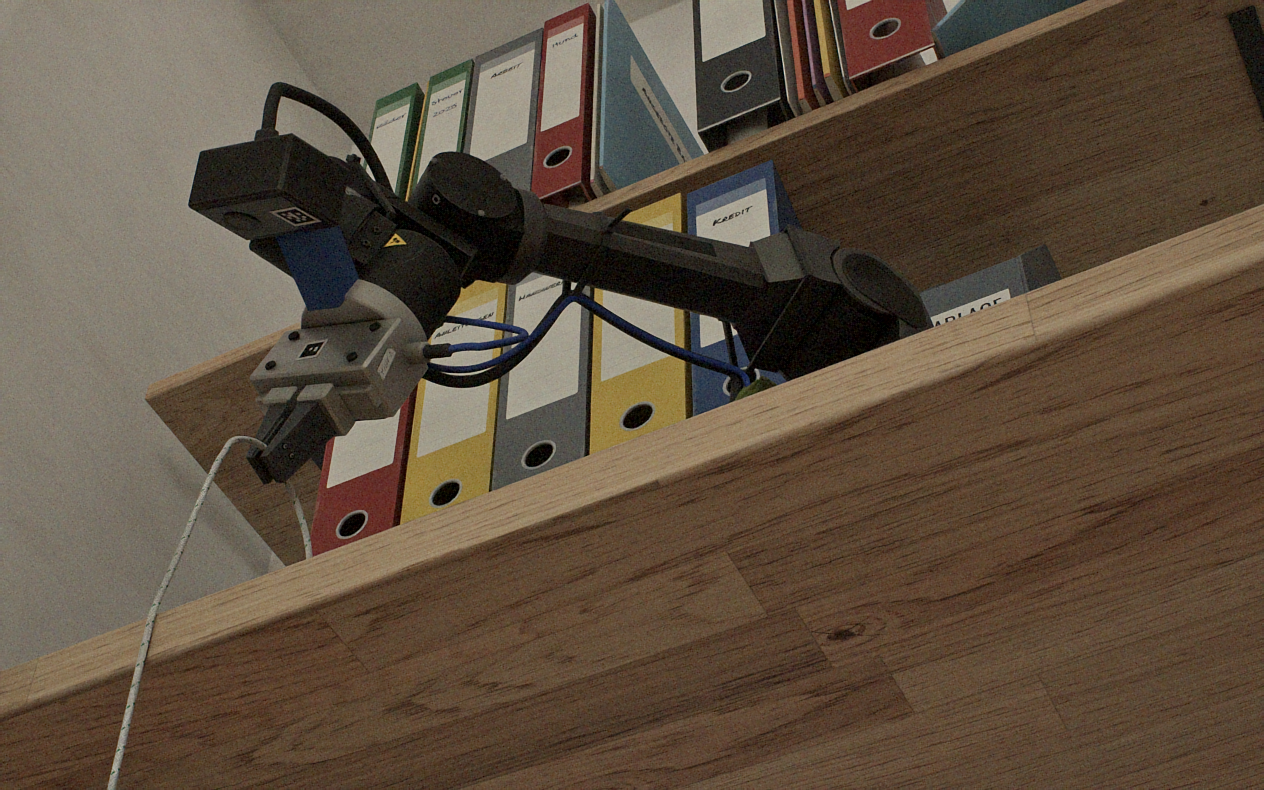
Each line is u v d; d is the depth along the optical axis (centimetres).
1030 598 81.8
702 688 85.3
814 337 126.7
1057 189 175.6
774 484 77.7
